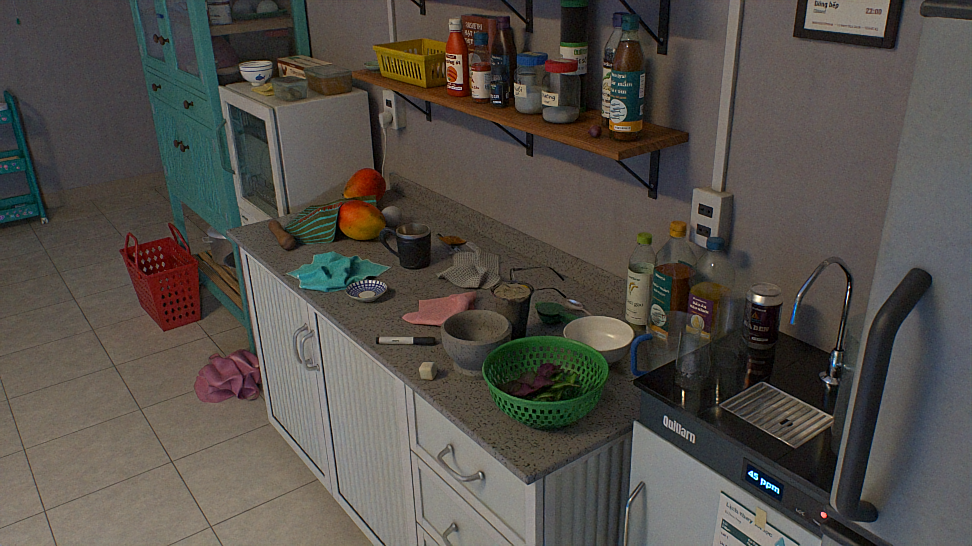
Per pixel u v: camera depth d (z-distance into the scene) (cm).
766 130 152.1
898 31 127.4
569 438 148.2
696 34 159.3
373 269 218.7
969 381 62.3
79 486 264.9
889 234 64.5
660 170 176.9
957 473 65.2
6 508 256.0
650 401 140.6
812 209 148.6
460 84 201.4
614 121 160.4
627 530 149.4
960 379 62.9
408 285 209.4
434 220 251.8
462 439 162.8
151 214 500.8
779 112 148.8
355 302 201.2
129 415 301.5
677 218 176.7
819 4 136.2
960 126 57.8
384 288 204.2
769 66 147.9
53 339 356.9
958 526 66.4
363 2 264.3
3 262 437.6
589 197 198.7
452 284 208.6
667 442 139.7
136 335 358.3
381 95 271.4
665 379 141.9
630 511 147.7
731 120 157.8
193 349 345.6
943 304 62.4
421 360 174.9
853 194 141.2
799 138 146.9
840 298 148.9
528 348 178.4
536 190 215.5
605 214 195.6
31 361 339.8
